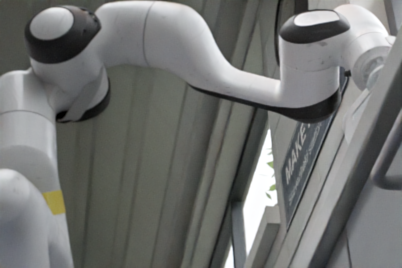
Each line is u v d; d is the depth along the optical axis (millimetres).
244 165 4703
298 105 1539
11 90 1428
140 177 5117
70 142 4787
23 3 3981
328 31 1486
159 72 4466
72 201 5212
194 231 5291
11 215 1225
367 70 1470
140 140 4894
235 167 4791
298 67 1500
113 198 5239
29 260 1243
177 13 1515
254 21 4027
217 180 4859
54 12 1444
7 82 1442
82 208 5312
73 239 5555
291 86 1526
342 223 953
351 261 921
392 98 804
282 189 3312
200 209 5122
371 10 2658
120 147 4881
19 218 1233
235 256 4744
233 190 4865
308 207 2969
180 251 5790
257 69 4219
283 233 3278
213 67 1551
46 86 1475
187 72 1539
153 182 5172
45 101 1451
